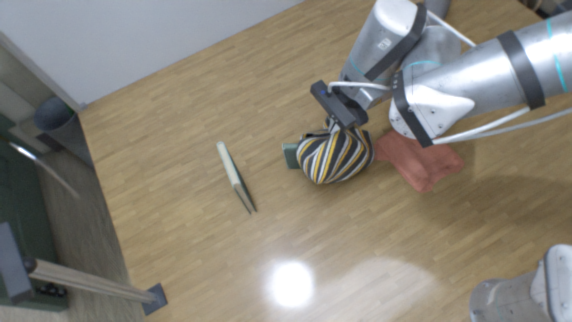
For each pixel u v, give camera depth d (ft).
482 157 3.455
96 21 3.585
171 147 3.868
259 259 3.228
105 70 4.043
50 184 6.720
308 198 3.444
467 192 3.314
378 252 3.150
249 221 3.399
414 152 3.506
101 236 6.144
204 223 3.436
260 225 3.371
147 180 3.713
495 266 3.005
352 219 3.307
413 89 1.894
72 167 6.842
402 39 2.042
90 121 4.142
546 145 3.445
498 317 2.520
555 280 1.808
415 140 3.567
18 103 5.999
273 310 3.023
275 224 3.360
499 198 3.259
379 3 2.076
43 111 5.847
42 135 6.579
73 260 6.001
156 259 3.325
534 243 3.056
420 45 2.130
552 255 1.868
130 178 3.745
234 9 4.266
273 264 3.195
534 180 3.302
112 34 3.766
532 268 2.970
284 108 3.950
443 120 1.885
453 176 3.397
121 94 4.281
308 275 3.122
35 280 5.215
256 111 3.970
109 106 4.215
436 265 3.054
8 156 6.211
